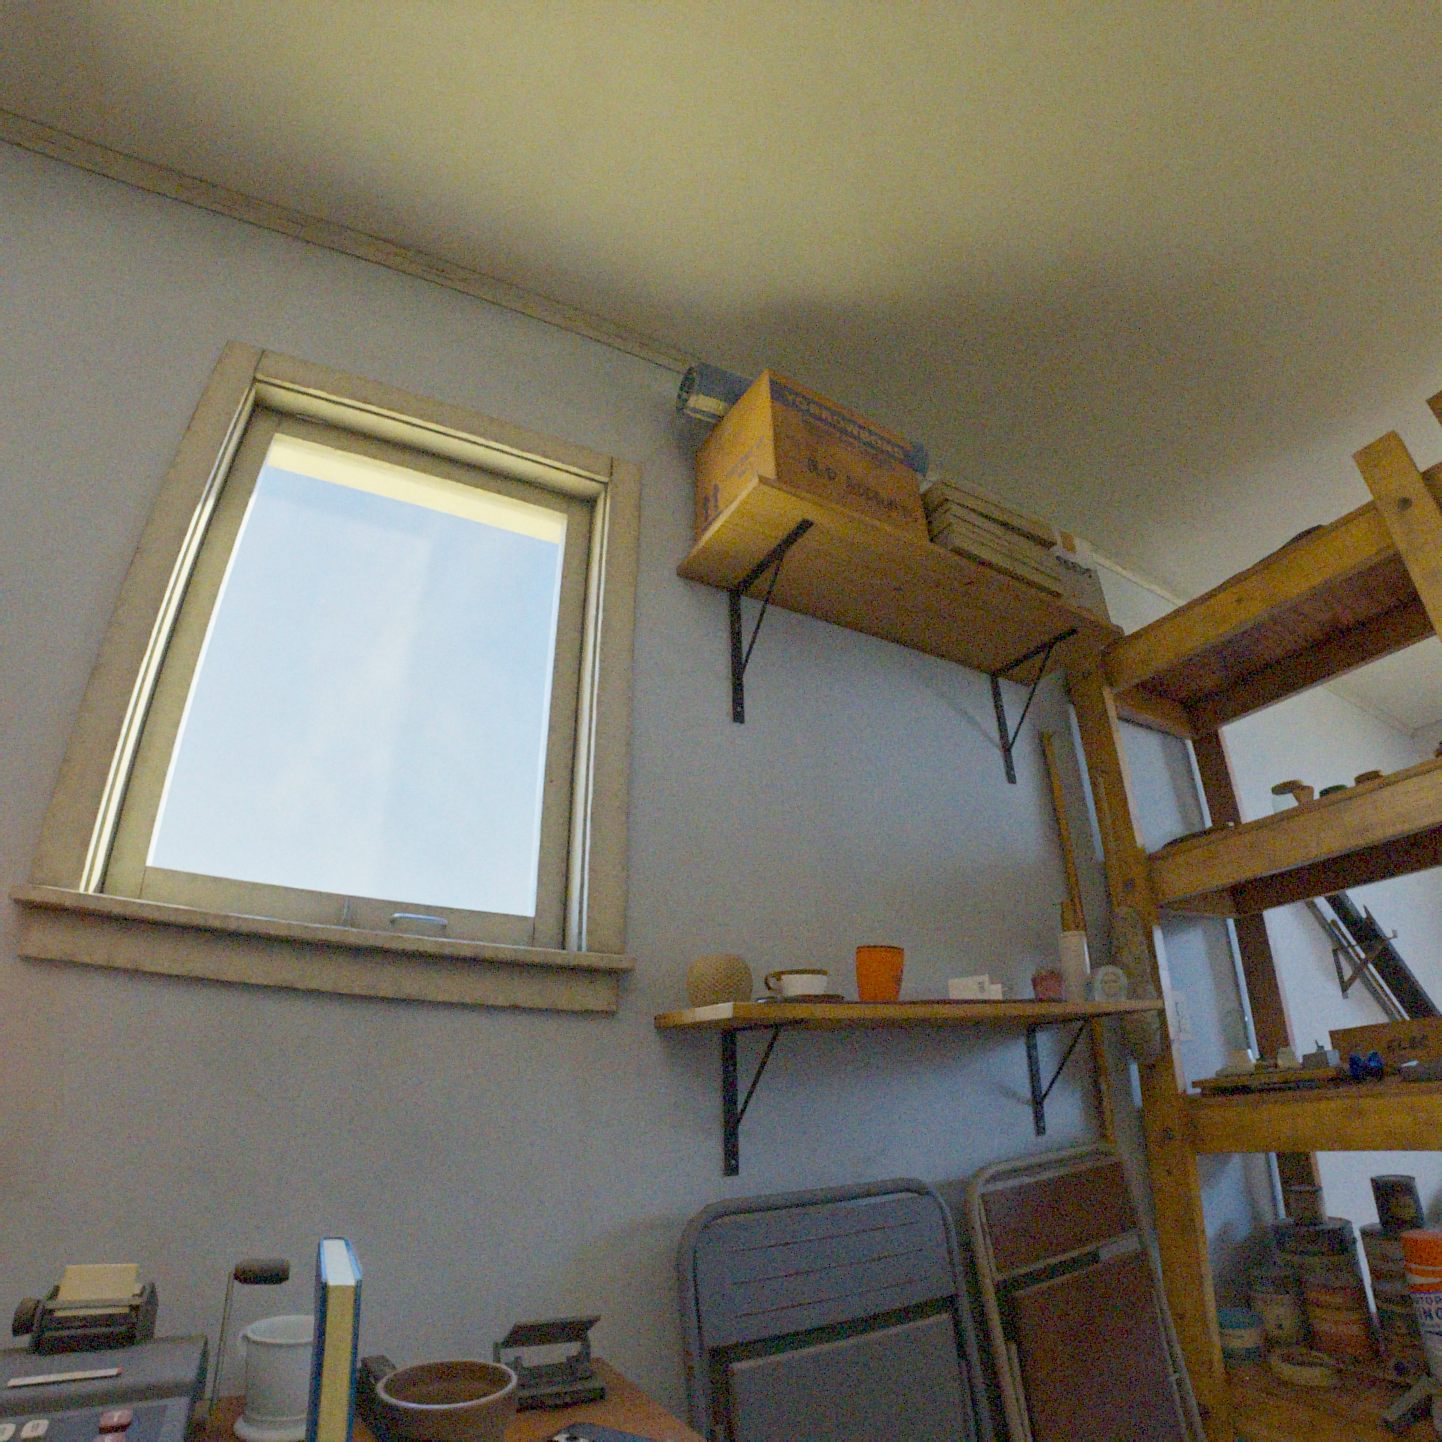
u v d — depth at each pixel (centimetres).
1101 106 110.2
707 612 140.4
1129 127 113.0
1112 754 172.4
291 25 97.0
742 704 135.8
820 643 151.7
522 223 131.6
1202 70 103.6
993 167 121.7
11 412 91.4
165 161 113.0
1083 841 170.6
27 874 75.8
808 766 138.6
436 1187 85.7
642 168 123.0
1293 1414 109.5
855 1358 89.2
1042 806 167.6
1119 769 170.0
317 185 120.7
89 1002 74.8
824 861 132.5
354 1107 84.9
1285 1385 112.5
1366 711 323.0
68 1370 47.8
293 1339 62.7
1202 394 167.0
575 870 112.4
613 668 124.3
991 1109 130.2
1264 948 179.9
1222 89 105.8
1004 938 147.0
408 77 105.7
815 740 141.7
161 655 95.4
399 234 131.4
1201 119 110.5
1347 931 230.9
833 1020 99.6
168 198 115.9
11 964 72.0
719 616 141.5
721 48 104.6
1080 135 115.1
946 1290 101.6
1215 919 188.6
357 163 117.9
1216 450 183.6
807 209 130.7
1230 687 198.7
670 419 155.2
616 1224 93.9
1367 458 128.6
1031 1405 96.9
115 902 77.1
